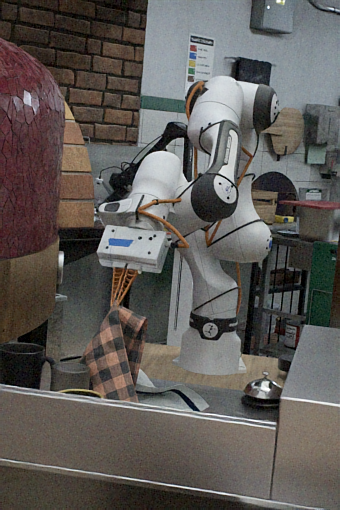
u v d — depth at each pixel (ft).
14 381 5.702
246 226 7.284
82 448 4.896
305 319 16.905
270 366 7.901
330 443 4.633
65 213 9.010
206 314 7.440
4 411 4.959
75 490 4.945
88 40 16.944
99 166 17.463
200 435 4.761
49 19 16.220
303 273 19.000
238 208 7.316
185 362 7.561
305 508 4.696
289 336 17.735
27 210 6.994
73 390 5.343
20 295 7.003
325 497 4.670
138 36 17.846
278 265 22.384
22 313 7.078
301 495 4.693
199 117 6.606
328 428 4.626
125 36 17.599
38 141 7.060
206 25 19.225
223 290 7.408
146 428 4.814
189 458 4.787
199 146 6.647
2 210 6.626
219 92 6.707
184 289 14.399
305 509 4.697
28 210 7.010
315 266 15.809
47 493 4.978
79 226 9.161
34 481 4.985
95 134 17.409
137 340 5.785
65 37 16.547
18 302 6.985
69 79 16.764
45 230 7.462
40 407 4.916
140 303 15.137
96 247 9.440
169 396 6.310
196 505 4.822
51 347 13.447
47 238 7.551
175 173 6.198
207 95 6.715
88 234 9.192
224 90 6.726
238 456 4.734
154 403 6.111
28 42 16.001
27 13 15.871
